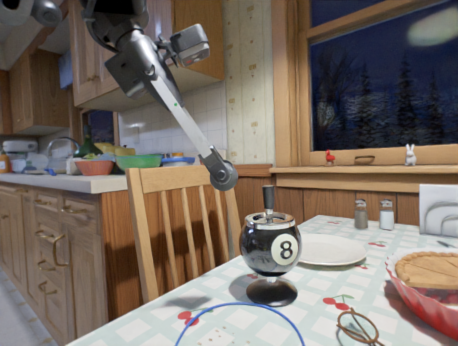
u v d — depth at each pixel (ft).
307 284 1.380
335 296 1.252
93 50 4.917
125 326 1.081
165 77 1.071
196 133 1.049
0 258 7.148
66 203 3.384
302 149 3.605
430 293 1.108
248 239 1.194
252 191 3.948
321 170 3.094
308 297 1.252
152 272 2.090
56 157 9.890
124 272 2.839
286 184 3.516
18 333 4.790
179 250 3.438
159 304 1.239
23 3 1.424
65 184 3.047
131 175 2.106
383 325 1.027
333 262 1.579
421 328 1.001
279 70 3.480
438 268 1.245
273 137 3.657
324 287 1.342
